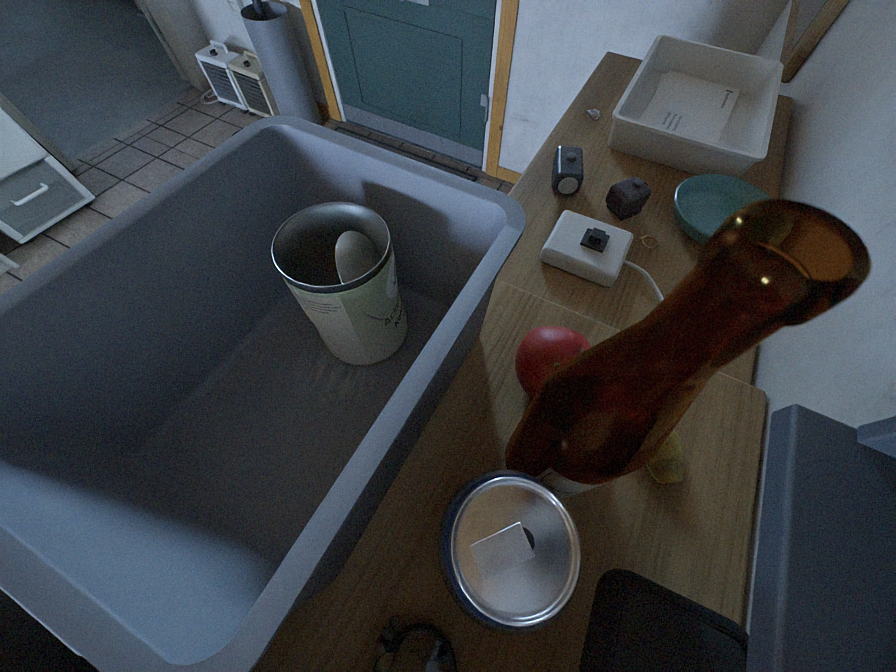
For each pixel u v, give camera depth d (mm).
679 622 163
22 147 1390
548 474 190
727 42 1087
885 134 329
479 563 146
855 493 118
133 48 2337
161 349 251
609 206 440
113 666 116
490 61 1434
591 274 376
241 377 298
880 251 271
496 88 1485
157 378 257
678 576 243
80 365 213
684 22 1096
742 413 299
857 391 235
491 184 1799
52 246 1532
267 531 245
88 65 2223
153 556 166
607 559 246
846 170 360
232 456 268
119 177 1750
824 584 105
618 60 622
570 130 521
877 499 117
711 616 165
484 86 1519
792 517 114
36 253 1512
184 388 279
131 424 254
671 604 166
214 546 208
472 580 144
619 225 430
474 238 254
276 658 217
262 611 123
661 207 447
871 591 105
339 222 256
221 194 246
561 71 1343
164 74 2201
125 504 198
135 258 216
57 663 169
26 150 1402
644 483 270
